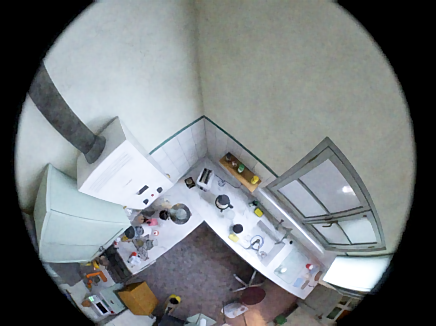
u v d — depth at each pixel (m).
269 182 0.877
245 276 1.525
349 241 0.382
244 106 0.598
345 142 0.264
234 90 0.567
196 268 1.620
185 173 1.480
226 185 1.463
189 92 0.721
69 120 0.178
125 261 0.938
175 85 0.605
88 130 0.290
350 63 0.094
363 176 0.226
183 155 1.210
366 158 0.195
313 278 0.758
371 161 0.174
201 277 1.531
